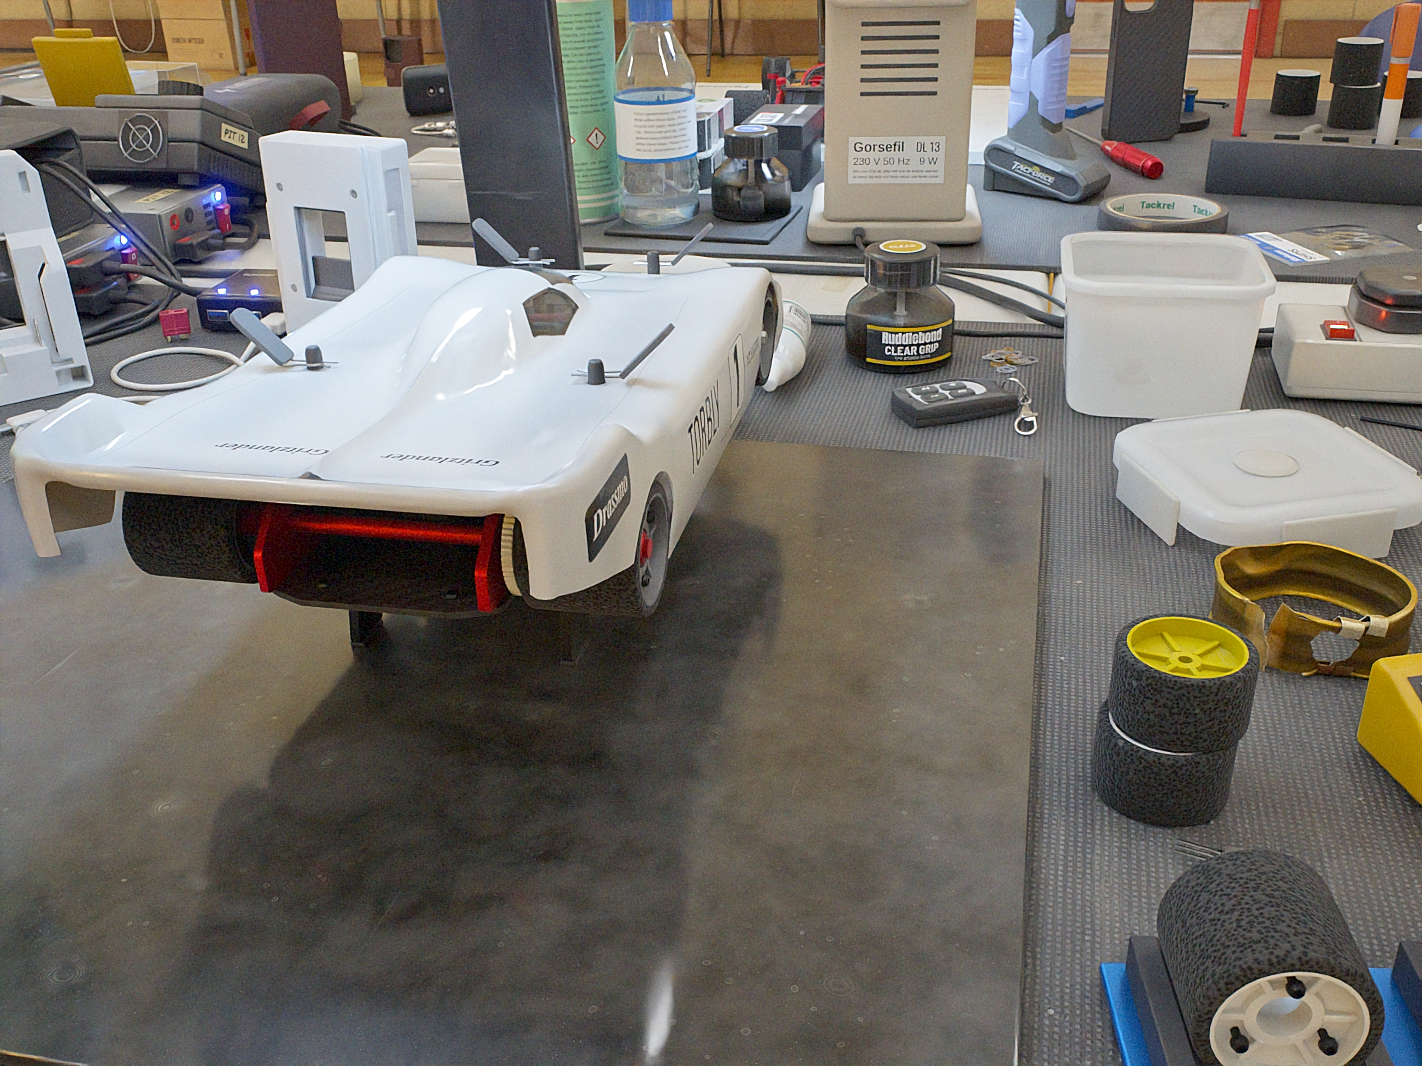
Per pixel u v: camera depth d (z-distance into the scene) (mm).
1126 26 1228
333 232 1081
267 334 497
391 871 410
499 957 378
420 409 454
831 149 974
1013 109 1106
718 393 509
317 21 1404
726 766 451
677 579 563
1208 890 337
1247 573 540
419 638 527
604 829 425
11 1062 355
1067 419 712
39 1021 362
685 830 423
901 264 756
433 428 441
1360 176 1066
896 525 599
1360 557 525
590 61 1029
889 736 463
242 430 441
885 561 571
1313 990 318
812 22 6541
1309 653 494
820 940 380
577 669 505
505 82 708
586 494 364
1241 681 410
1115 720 432
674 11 6682
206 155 1052
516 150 727
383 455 418
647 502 422
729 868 407
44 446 396
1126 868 411
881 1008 358
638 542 415
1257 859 339
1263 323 846
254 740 471
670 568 571
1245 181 1098
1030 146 1107
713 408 502
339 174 729
